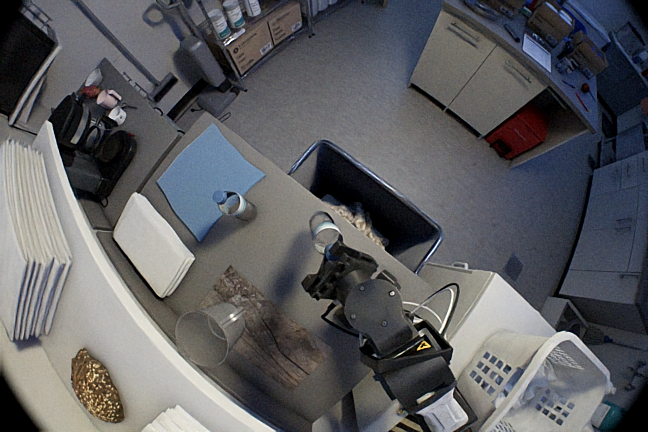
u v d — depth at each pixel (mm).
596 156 1643
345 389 559
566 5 1248
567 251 1466
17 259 115
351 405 780
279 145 1671
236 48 1376
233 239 648
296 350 583
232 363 577
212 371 502
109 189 662
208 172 682
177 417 150
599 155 1646
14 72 264
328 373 571
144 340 181
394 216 950
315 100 1738
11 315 102
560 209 1541
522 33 829
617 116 1648
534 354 316
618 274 801
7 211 127
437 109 1717
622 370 524
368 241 641
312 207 661
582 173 1604
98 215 628
